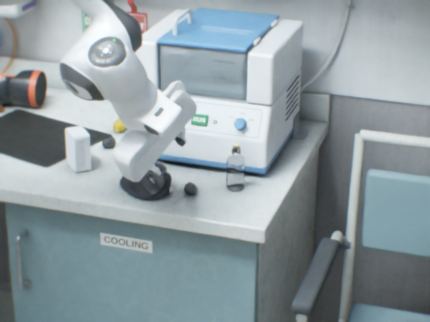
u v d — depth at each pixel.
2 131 2.308
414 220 2.191
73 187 2.038
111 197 1.997
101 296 2.102
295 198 2.230
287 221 2.176
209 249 1.970
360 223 2.502
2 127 2.331
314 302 1.918
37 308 2.171
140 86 1.719
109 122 2.381
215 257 1.973
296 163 2.168
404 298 2.547
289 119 2.243
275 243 2.082
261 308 2.032
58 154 2.186
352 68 2.342
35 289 2.152
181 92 1.856
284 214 2.133
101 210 1.977
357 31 2.303
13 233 2.110
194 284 2.015
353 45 2.319
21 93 2.418
